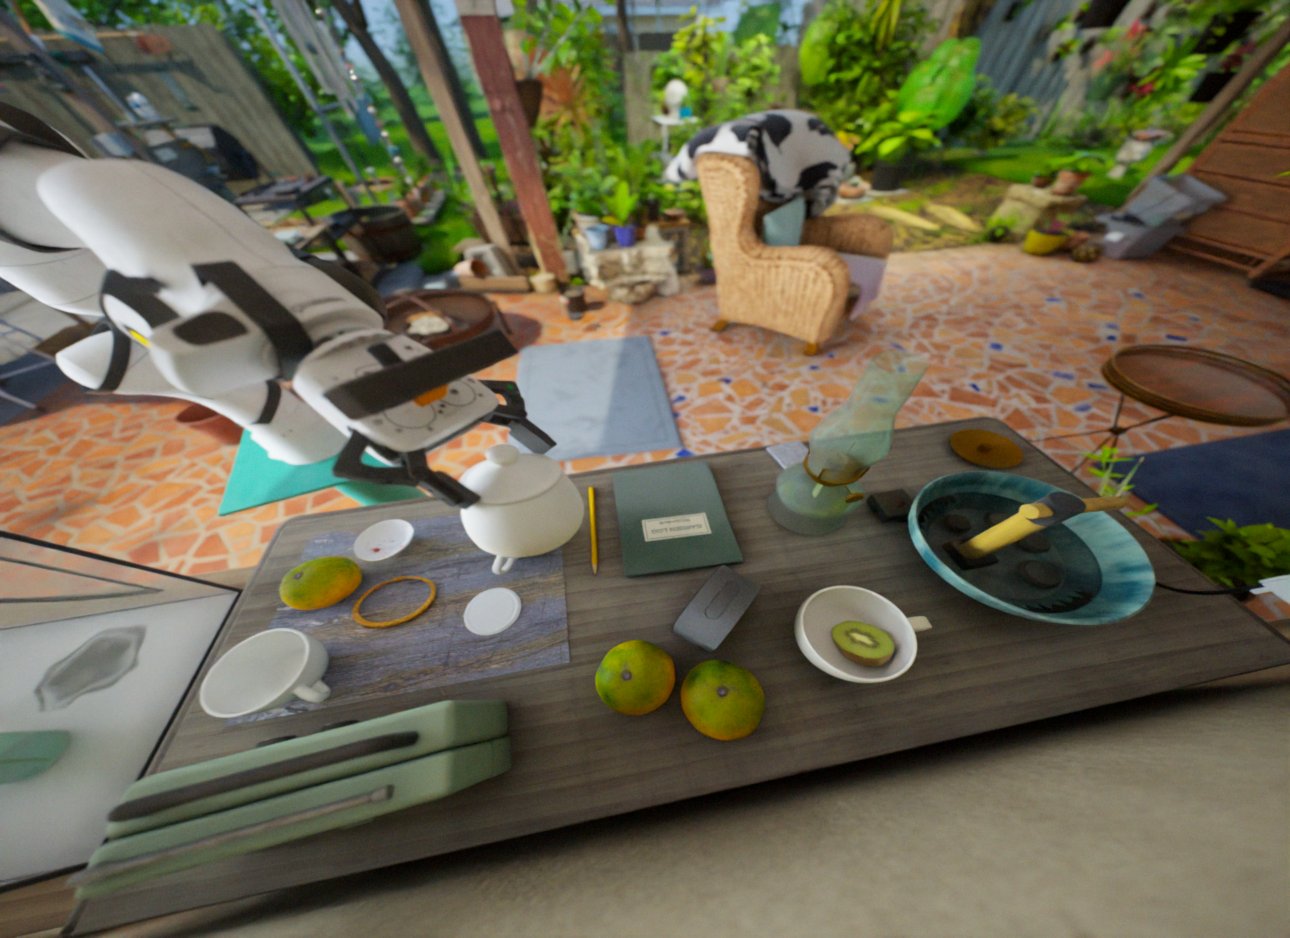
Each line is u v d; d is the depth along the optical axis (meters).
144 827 0.281
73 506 1.653
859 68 4.604
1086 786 0.274
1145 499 1.482
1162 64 5.749
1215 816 0.206
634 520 0.580
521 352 2.382
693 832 0.339
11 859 0.413
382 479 0.272
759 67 2.911
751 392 2.035
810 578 0.520
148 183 0.248
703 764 0.389
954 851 0.223
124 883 0.261
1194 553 1.046
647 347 2.371
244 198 2.418
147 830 0.283
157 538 1.523
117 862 0.258
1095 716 0.457
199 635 0.572
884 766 0.425
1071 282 2.797
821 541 0.558
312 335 0.274
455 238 3.560
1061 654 0.446
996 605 0.428
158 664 0.499
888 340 2.341
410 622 0.497
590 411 1.964
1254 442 1.664
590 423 1.900
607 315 2.692
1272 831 0.185
